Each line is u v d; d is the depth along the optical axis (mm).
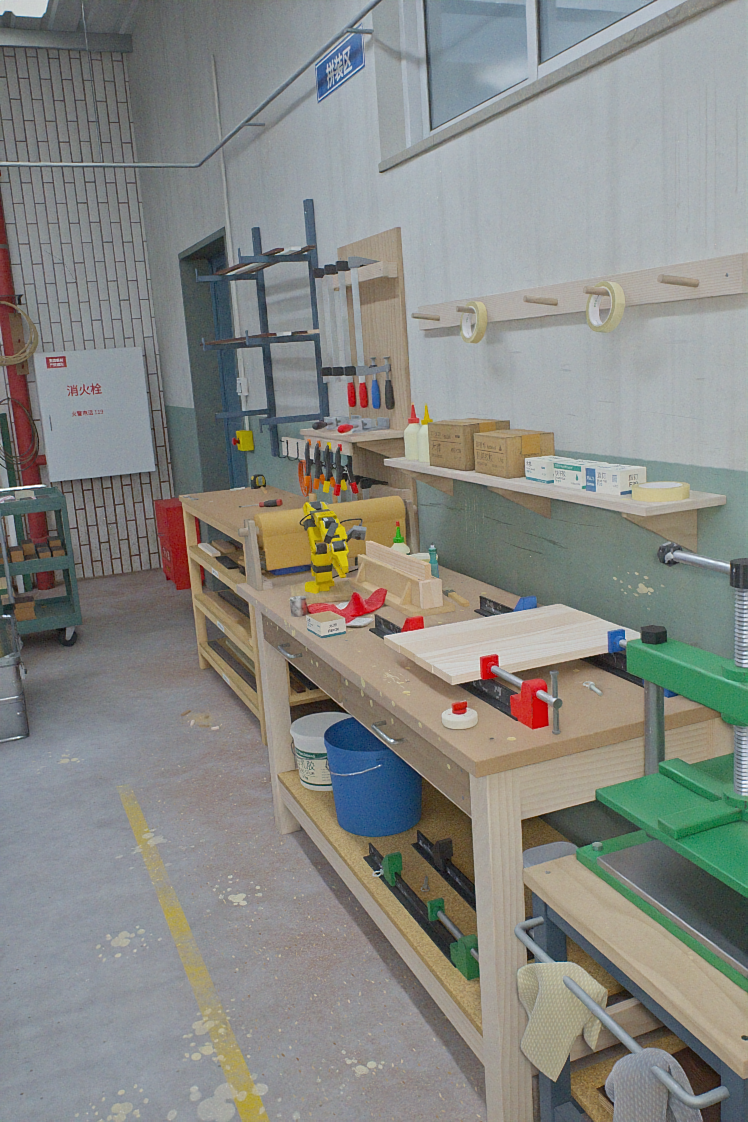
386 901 2283
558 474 2146
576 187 2181
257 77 4123
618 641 1943
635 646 1555
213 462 6249
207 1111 1958
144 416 6869
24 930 2645
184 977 2393
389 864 2319
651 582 2131
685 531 1958
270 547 2881
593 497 1962
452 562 3037
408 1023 2173
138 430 6869
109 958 2492
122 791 3477
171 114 5648
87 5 5883
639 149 1970
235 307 4882
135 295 6905
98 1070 2095
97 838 3139
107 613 6059
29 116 6465
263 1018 2224
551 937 1584
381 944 2471
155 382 7055
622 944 1382
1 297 6441
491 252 2559
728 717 1380
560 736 1668
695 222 1853
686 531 1959
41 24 6146
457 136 2638
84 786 3542
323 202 3621
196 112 5124
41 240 6615
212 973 2401
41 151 6527
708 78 1771
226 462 6281
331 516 2609
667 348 1976
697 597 1998
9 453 6722
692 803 1460
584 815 2524
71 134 6579
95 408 6734
